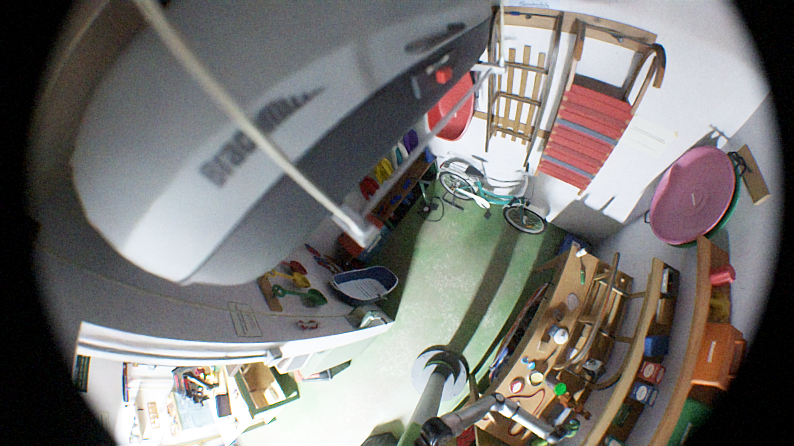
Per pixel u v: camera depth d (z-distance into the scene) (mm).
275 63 138
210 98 110
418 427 466
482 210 2135
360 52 196
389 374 1391
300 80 163
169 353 184
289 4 119
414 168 2391
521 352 752
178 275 145
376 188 2142
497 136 1484
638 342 316
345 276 1658
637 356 285
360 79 214
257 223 203
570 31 546
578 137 722
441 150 2219
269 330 531
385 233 2129
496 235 1921
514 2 623
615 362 444
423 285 1855
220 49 98
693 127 303
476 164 1980
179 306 284
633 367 270
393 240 2251
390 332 1650
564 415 422
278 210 220
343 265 2197
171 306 259
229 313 439
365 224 290
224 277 206
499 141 1511
